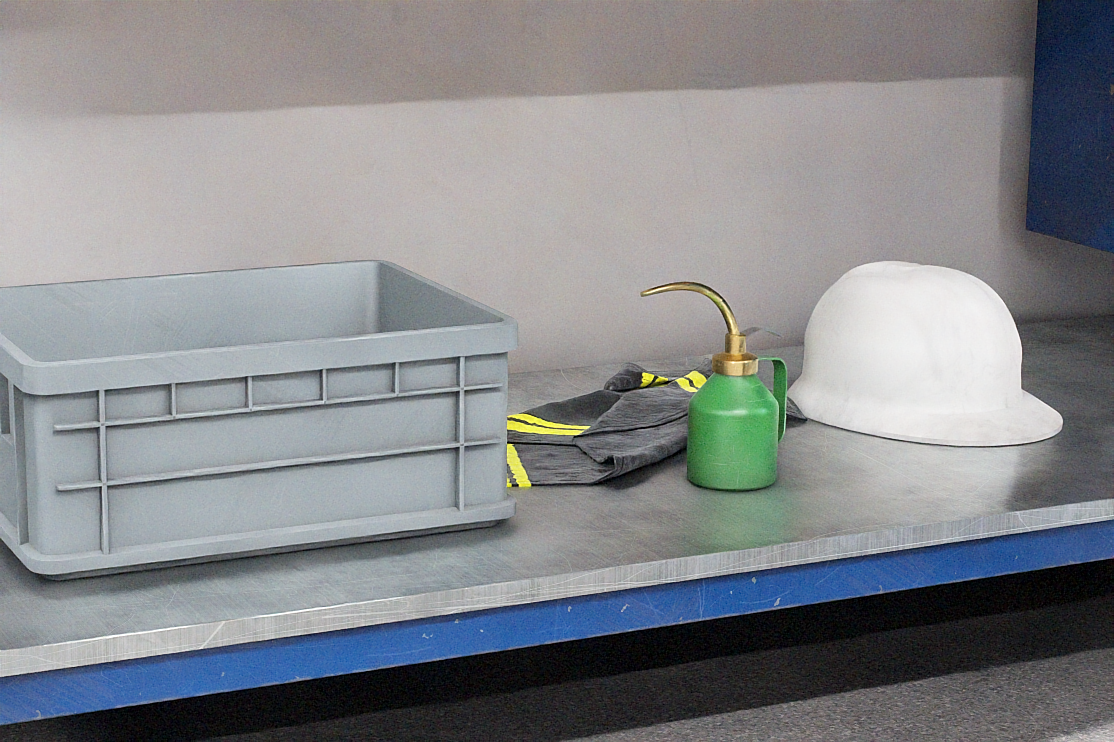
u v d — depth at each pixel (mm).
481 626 1881
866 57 2681
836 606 2452
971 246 2795
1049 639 2364
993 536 2068
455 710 2163
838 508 2076
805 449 2260
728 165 2633
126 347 2130
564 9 2511
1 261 2311
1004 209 2804
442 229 2503
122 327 2125
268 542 1910
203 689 1791
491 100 2497
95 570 1866
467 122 2490
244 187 2401
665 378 2473
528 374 2535
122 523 1863
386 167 2462
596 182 2569
